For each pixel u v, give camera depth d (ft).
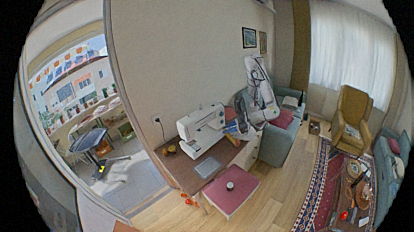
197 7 2.754
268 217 3.004
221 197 2.758
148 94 2.711
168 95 3.135
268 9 5.658
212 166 2.616
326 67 5.318
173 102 3.316
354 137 3.199
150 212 3.381
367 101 3.095
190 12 2.685
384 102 2.149
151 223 2.970
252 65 2.127
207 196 2.873
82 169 4.516
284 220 2.717
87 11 2.280
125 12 1.584
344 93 3.984
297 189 3.624
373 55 2.058
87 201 1.420
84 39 3.840
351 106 4.077
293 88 7.342
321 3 3.441
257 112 2.317
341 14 2.733
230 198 2.698
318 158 4.525
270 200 3.572
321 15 3.863
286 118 4.866
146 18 1.991
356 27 2.350
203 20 3.077
